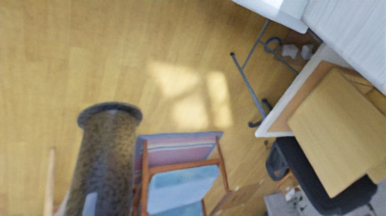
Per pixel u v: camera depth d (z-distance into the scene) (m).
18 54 1.024
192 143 2.001
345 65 0.881
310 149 0.877
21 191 1.587
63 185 1.708
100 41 1.099
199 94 1.600
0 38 0.964
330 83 0.839
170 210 1.806
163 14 1.115
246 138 2.383
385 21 0.297
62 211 1.537
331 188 0.785
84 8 0.989
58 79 1.155
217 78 1.559
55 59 1.087
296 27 0.455
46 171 1.549
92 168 1.095
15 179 1.496
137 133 1.631
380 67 0.301
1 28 0.943
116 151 1.191
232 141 2.298
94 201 0.999
